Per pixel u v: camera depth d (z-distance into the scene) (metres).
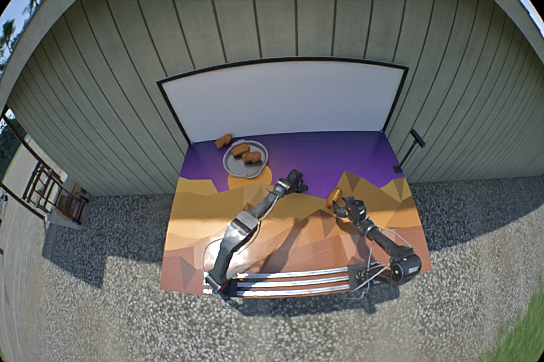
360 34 0.768
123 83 0.960
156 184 2.088
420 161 1.679
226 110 1.187
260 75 0.984
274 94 1.098
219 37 0.820
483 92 0.798
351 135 1.321
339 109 1.186
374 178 1.118
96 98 0.998
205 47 0.863
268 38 0.840
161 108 1.199
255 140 1.363
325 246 0.940
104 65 0.799
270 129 1.346
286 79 1.009
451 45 0.627
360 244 0.922
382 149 1.234
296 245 0.958
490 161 1.518
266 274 0.875
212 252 0.971
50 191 2.438
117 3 0.484
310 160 1.229
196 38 0.807
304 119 1.269
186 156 1.351
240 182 1.186
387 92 1.029
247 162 1.248
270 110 1.203
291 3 0.664
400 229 0.930
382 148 1.239
